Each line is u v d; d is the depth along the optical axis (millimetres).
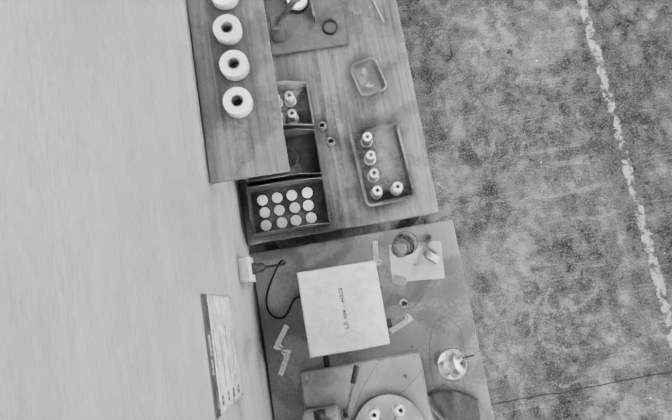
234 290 1489
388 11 2006
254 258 1889
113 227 710
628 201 2747
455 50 2892
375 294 1661
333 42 1967
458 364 1690
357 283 1667
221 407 1117
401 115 1933
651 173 2774
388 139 1913
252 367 1571
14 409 440
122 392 653
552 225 2724
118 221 731
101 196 687
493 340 2620
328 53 1975
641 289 2668
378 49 1979
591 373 2594
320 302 1656
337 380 1760
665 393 2579
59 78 623
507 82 2861
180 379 885
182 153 1153
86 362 575
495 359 2604
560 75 2869
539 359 2605
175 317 913
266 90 1430
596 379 2589
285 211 1865
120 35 869
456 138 2804
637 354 2611
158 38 1111
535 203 2744
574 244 2707
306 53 1975
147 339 766
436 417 1791
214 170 1390
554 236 2713
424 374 1821
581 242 2709
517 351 2611
